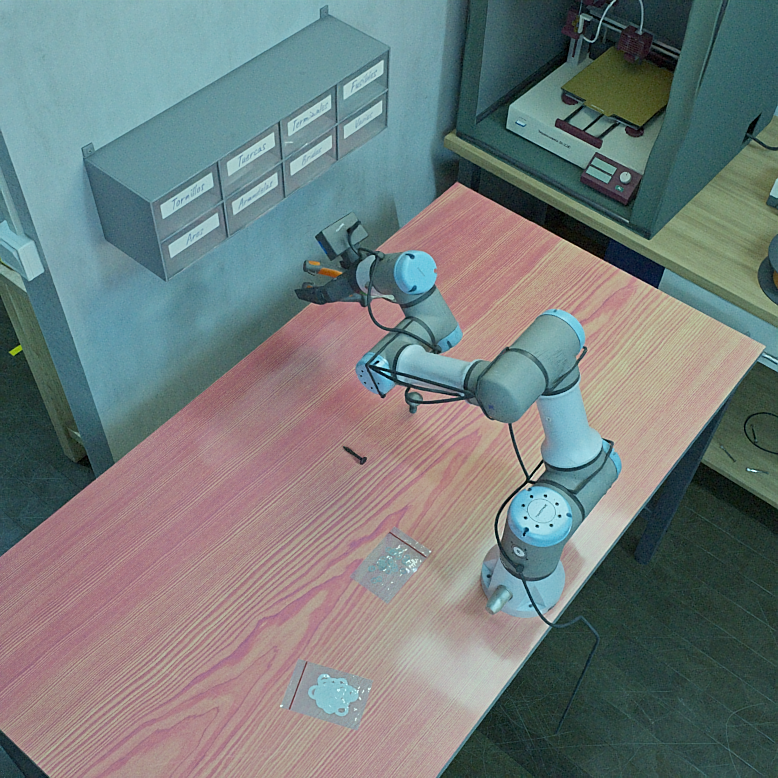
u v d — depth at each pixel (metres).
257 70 1.716
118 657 1.459
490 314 1.907
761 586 2.487
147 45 1.538
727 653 2.375
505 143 2.306
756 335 2.071
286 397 1.763
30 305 2.183
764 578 2.501
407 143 2.301
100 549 1.564
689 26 1.769
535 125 2.261
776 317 2.008
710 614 2.434
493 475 1.679
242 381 1.781
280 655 1.469
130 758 1.373
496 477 1.677
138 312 1.863
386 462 1.686
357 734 1.403
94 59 1.475
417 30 2.088
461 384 1.325
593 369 1.832
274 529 1.598
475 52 2.127
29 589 1.519
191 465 1.667
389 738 1.402
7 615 1.492
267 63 1.730
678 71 1.836
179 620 1.497
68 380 1.929
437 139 2.402
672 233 2.144
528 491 1.431
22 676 1.437
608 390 1.803
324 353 1.829
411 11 2.035
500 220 2.071
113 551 1.563
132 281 1.803
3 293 2.138
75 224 1.619
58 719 1.402
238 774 1.365
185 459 1.673
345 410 1.750
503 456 1.704
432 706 1.432
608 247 2.664
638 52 2.170
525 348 1.311
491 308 1.916
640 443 1.733
